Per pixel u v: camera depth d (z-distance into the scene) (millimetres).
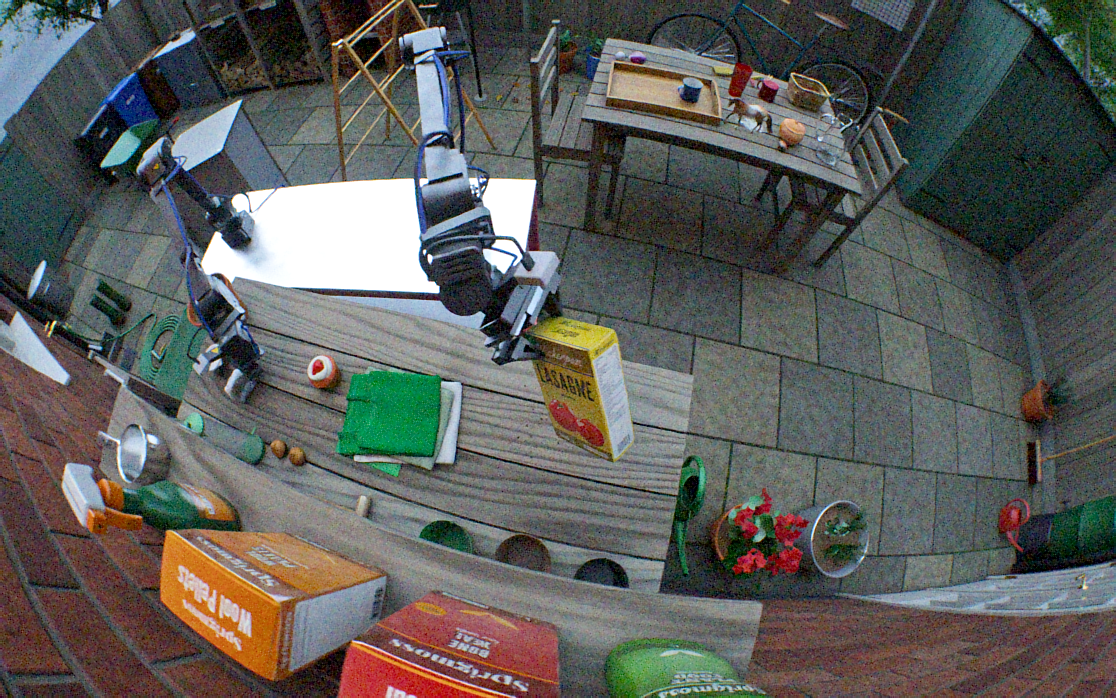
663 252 2061
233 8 1828
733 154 1454
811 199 1685
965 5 1195
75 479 149
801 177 1446
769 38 2255
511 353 516
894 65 1980
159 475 342
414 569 349
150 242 2093
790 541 1192
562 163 2291
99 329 1793
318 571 260
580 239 2074
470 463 796
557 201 2170
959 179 1893
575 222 2117
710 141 1394
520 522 755
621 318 1912
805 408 1760
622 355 1840
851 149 1700
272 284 943
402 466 786
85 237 2180
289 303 922
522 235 1079
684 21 2351
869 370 1843
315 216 1105
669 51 1669
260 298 926
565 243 2063
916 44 1725
